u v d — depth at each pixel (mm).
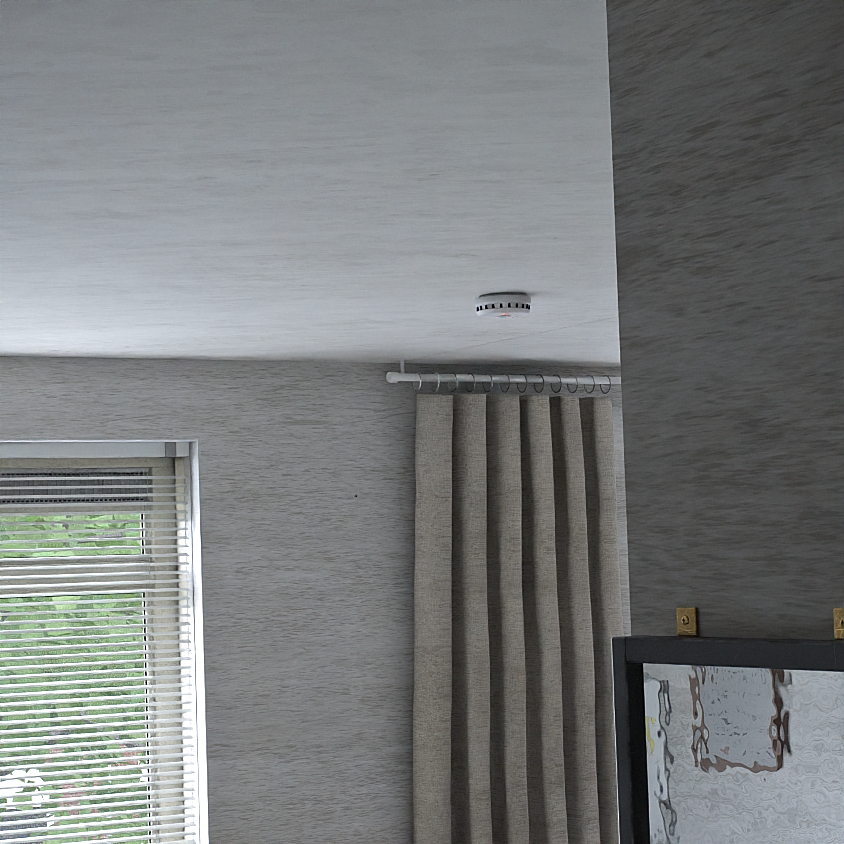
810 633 1365
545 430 5591
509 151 2717
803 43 1372
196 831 5272
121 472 5366
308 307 4295
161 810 5221
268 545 5344
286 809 5316
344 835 5389
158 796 5342
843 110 1338
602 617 5678
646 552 1524
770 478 1401
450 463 5463
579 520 5631
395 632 5502
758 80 1413
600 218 3283
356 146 2651
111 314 4301
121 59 2159
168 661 5368
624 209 1549
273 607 5339
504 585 5510
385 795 5454
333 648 5412
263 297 4111
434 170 2832
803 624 1371
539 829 5565
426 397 5459
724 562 1444
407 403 5568
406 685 5507
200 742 5251
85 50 2117
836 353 1343
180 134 2542
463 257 3657
